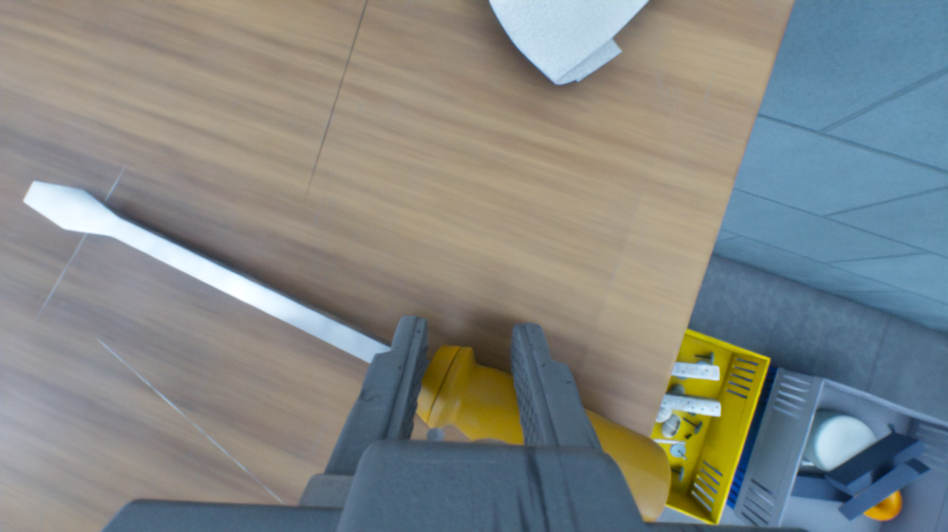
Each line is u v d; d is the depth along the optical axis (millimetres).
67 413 166
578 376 154
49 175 177
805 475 834
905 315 945
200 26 179
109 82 179
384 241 164
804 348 989
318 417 159
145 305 168
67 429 166
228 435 161
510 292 158
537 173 162
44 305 172
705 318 1011
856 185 516
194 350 165
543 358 111
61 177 177
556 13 154
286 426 160
